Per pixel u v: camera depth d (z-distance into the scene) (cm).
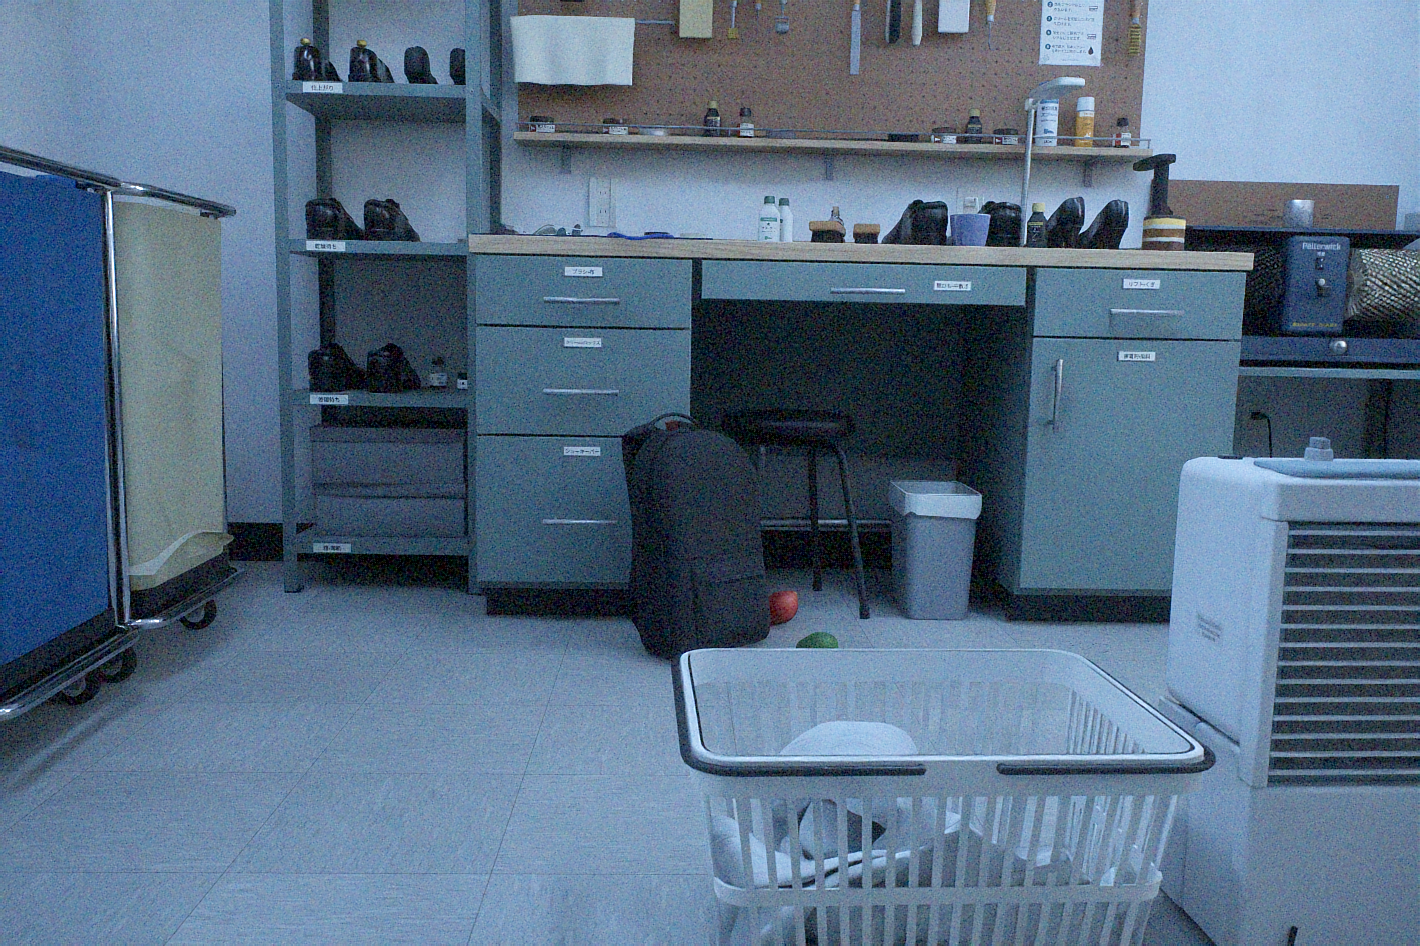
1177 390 253.8
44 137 287.0
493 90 301.6
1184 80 309.1
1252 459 131.7
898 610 275.7
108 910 130.2
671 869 142.7
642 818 157.2
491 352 247.7
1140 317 251.5
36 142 283.4
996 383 278.5
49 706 196.7
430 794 163.7
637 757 179.2
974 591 297.4
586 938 126.4
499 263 245.5
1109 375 252.9
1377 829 119.2
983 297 249.8
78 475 182.4
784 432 256.1
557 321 247.4
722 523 233.3
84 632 186.9
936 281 248.8
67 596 180.1
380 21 300.3
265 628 248.3
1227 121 310.8
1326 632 117.9
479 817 156.5
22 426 165.5
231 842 147.5
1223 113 310.5
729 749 183.4
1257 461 124.4
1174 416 254.5
